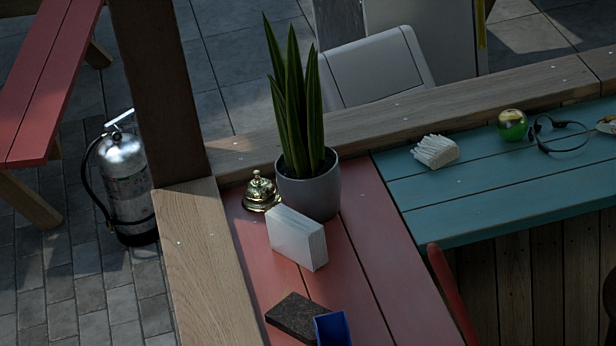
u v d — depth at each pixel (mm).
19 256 4357
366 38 3575
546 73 2968
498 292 3232
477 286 3203
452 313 3234
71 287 4161
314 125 2549
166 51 2604
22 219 4554
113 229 4279
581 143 2783
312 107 2515
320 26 4280
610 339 2698
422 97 2956
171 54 2610
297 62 2479
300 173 2611
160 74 2631
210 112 5016
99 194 4619
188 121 2711
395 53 3573
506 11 5393
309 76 2458
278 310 2410
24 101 4372
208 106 5060
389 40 3577
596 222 3173
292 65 2477
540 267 3218
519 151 2791
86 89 5340
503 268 3189
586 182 2654
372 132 2856
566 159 2738
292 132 2538
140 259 4238
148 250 4276
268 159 2822
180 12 5857
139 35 2568
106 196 4600
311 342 2325
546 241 3172
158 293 4065
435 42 4004
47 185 4728
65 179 4749
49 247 4376
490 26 5295
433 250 2033
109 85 5340
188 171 2784
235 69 5299
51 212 4435
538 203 2616
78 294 4121
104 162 4104
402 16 3894
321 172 2618
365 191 2745
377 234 2606
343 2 3979
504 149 2807
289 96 2478
